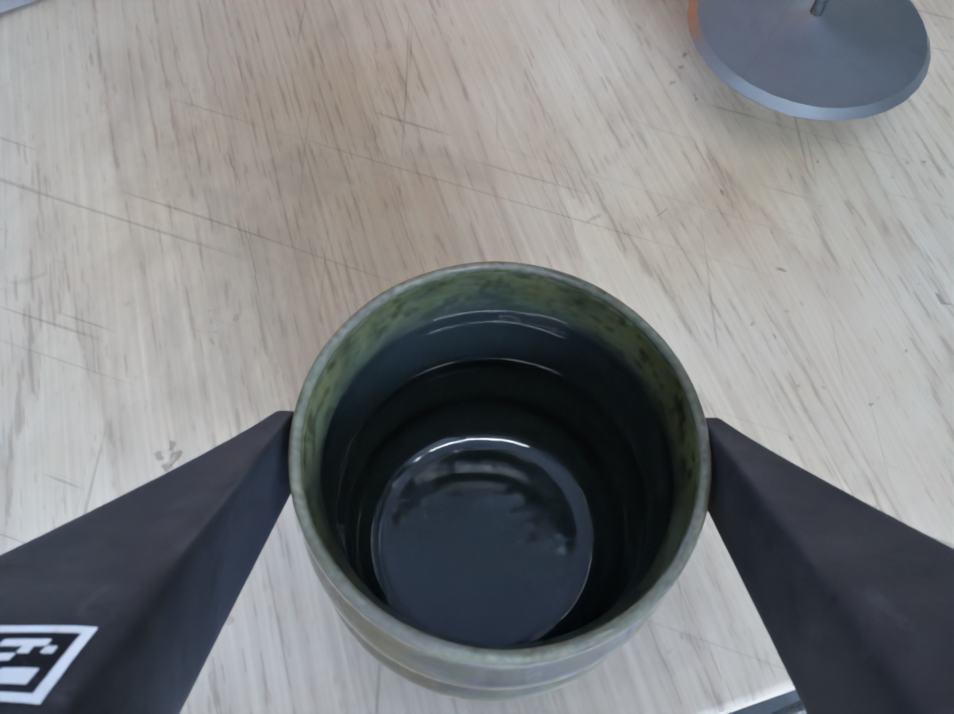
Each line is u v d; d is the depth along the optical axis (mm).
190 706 209
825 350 266
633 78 317
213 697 210
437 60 317
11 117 293
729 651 221
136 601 98
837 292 276
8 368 249
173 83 305
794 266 280
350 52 316
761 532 129
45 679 83
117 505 123
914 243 287
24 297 260
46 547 110
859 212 293
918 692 84
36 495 232
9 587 100
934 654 89
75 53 309
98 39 313
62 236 272
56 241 271
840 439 252
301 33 320
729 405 255
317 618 220
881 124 312
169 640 104
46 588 100
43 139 290
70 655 87
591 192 291
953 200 297
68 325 257
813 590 108
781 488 132
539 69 317
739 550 140
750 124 309
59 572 104
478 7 331
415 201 285
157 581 103
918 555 111
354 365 172
